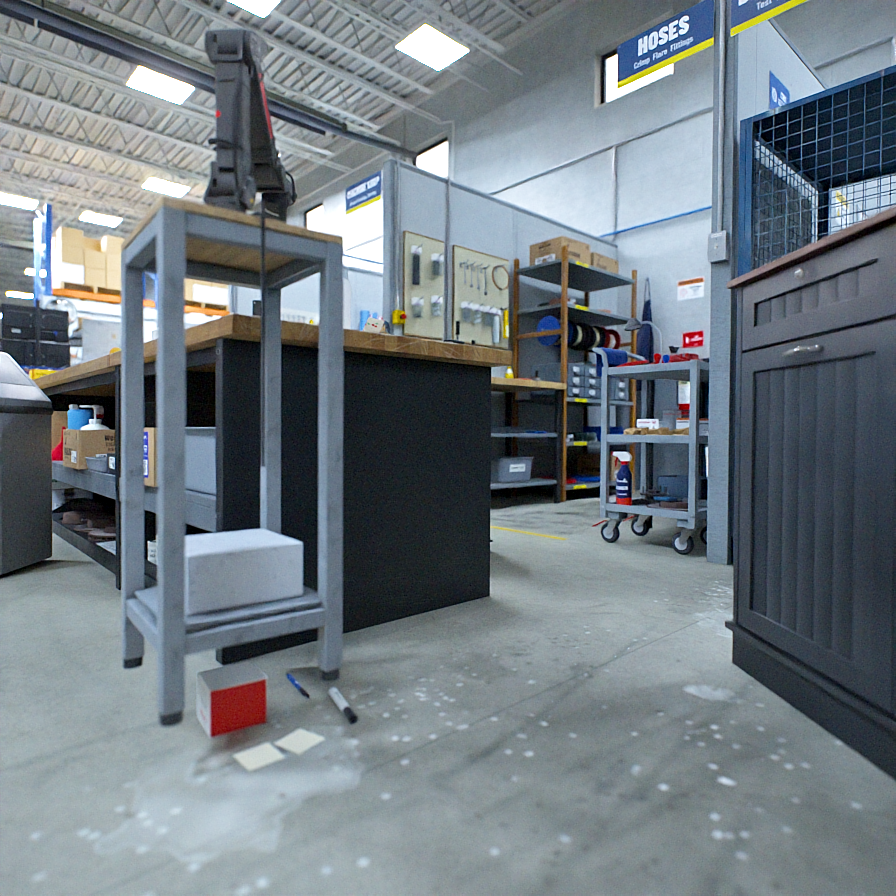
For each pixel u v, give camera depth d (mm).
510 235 4977
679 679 1338
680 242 5567
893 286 963
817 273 1142
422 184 4337
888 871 757
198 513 1505
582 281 5218
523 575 2285
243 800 892
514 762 999
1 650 1484
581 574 2308
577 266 4742
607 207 6133
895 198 4285
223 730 1083
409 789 922
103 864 760
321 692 1260
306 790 918
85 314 9864
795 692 1199
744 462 1386
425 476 1803
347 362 1612
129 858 771
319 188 10184
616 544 2921
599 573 2326
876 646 993
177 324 933
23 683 1294
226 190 1129
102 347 7635
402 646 1530
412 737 1078
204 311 11668
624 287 5996
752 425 1356
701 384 3805
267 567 1091
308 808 875
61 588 2057
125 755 1013
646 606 1893
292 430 1507
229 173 1132
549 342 4790
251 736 1078
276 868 755
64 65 7650
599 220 6203
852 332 1051
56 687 1275
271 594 1096
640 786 934
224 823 840
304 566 1536
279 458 1335
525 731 1102
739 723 1138
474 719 1147
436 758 1010
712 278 2518
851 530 1061
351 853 783
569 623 1721
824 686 1098
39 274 10697
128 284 1144
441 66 6427
